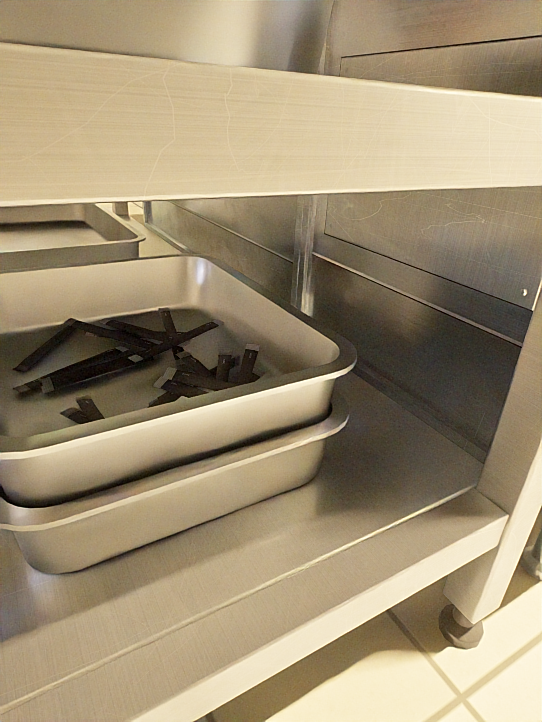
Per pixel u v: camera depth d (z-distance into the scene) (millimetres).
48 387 401
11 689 244
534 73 389
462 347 508
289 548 331
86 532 290
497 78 416
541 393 328
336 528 349
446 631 460
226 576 309
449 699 415
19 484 262
